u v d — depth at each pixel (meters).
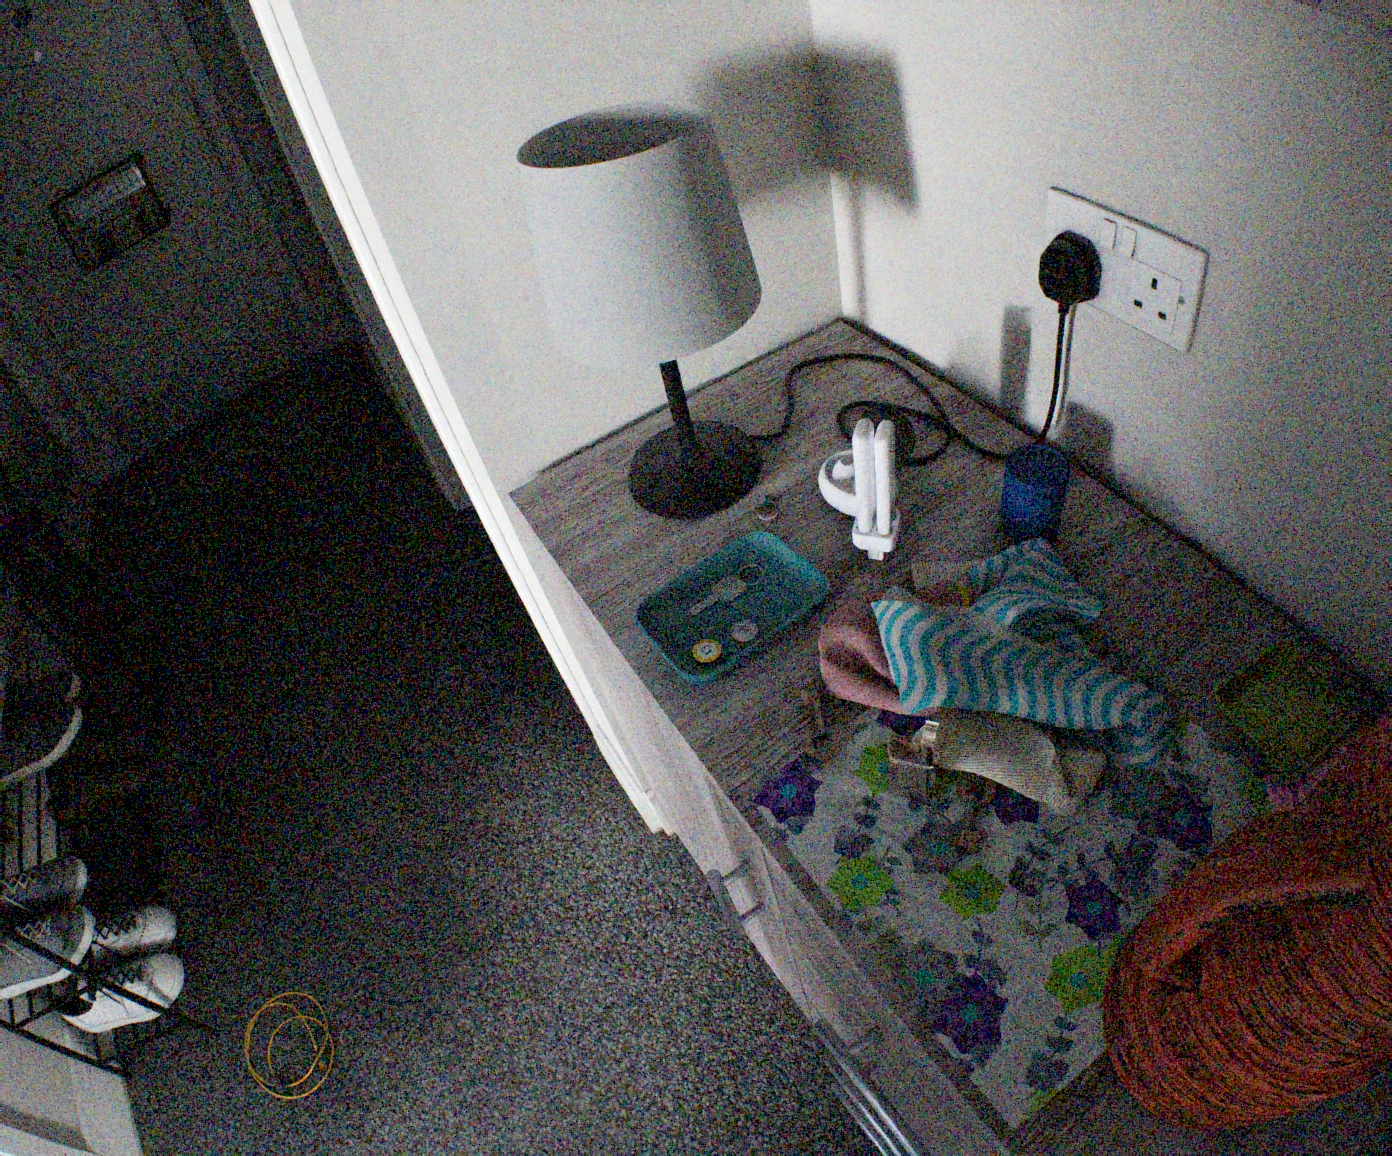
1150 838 0.457
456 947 1.308
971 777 0.508
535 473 0.829
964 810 0.493
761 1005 1.163
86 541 2.376
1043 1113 0.365
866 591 0.639
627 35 0.605
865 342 0.870
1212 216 0.450
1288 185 0.387
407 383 1.814
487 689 1.688
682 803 0.900
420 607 1.891
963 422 0.753
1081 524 0.642
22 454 2.155
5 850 1.249
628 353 0.575
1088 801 0.484
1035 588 0.585
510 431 0.784
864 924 0.464
